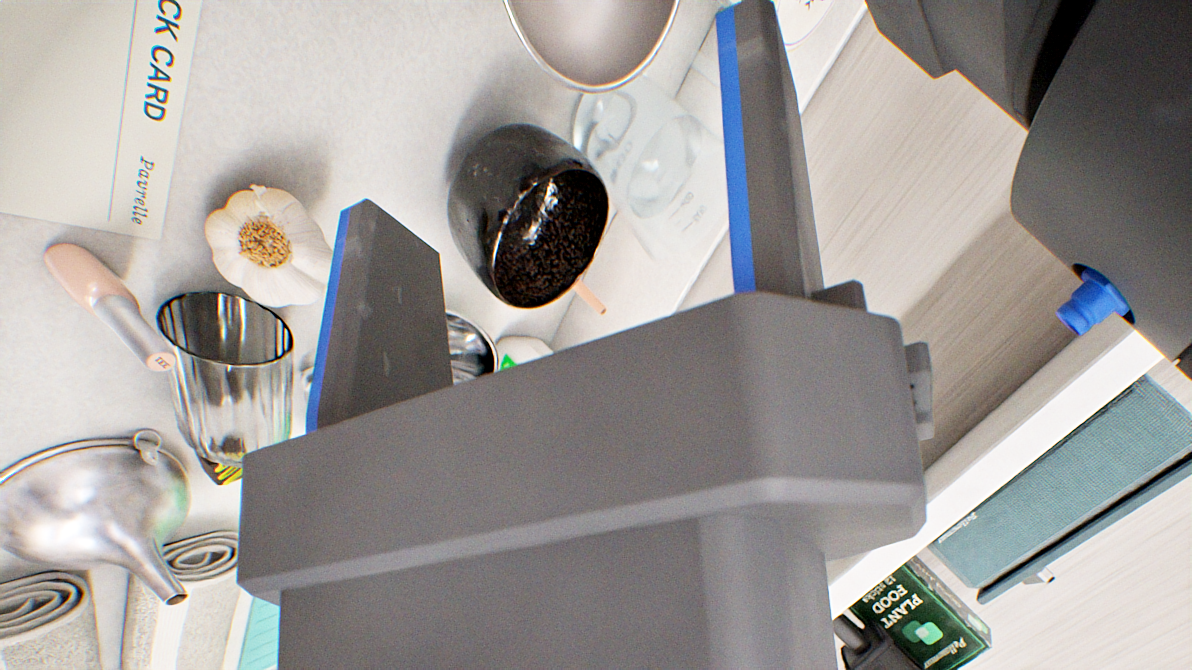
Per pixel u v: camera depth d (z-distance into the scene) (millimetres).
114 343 343
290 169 341
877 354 69
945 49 137
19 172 261
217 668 619
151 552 397
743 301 63
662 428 65
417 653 79
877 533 84
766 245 76
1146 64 73
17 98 244
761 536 67
